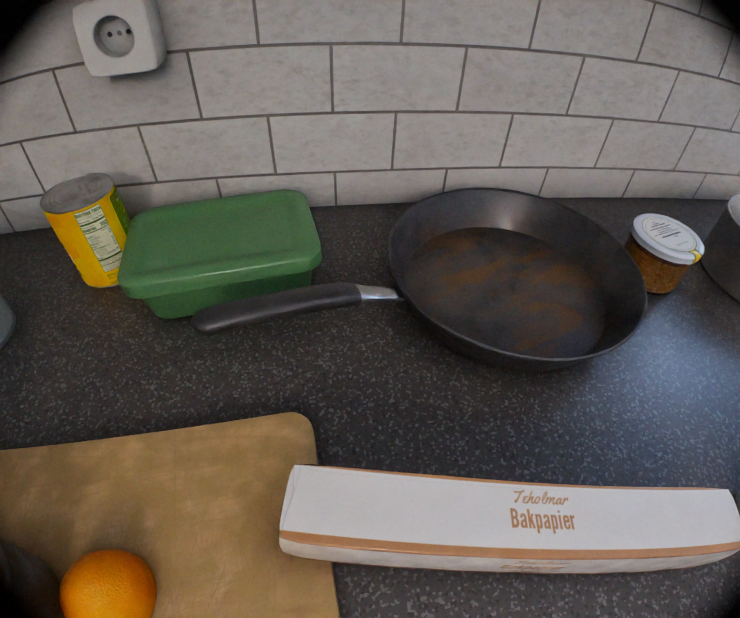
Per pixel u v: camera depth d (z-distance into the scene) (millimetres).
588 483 302
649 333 412
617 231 539
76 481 267
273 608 225
